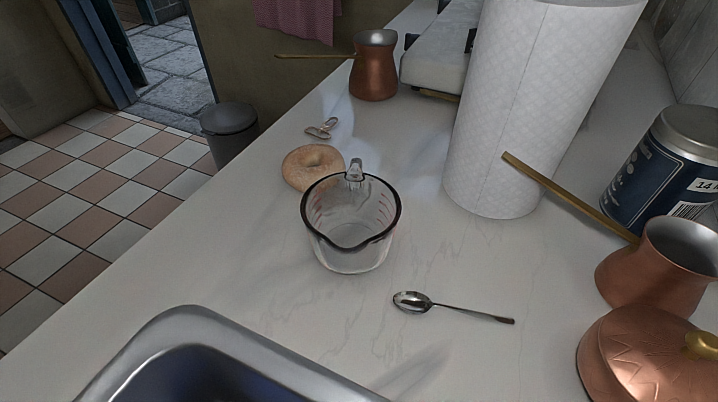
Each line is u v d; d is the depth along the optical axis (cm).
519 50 29.2
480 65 33.1
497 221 41.6
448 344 31.3
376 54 56.2
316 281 35.8
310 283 35.6
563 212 42.7
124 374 29.3
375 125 55.9
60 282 138.3
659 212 36.8
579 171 48.1
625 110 59.3
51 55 201.7
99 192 174.0
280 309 33.6
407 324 32.6
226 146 154.6
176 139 205.8
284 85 154.5
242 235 40.0
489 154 36.5
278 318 32.9
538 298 34.5
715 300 34.5
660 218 31.8
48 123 210.3
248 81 162.3
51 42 199.9
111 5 214.7
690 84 58.7
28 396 28.3
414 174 47.6
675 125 33.8
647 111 59.0
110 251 148.9
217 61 162.4
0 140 204.9
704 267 31.1
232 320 32.8
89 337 31.7
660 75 68.3
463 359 30.4
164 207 167.0
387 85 59.7
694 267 32.3
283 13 124.4
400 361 30.2
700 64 57.7
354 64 59.8
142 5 323.4
